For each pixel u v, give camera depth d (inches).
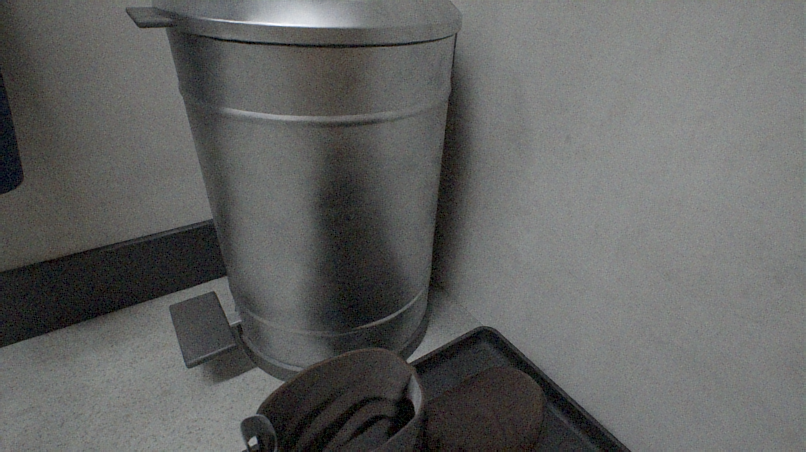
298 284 14.93
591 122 13.53
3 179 13.90
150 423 16.29
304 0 10.23
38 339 19.28
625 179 13.13
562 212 15.55
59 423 16.05
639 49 11.67
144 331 20.08
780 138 9.69
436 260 23.88
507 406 15.46
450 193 20.96
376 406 12.55
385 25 10.66
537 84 14.82
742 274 11.15
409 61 11.83
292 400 10.38
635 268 13.72
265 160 12.26
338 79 11.07
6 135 13.99
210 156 13.24
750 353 11.55
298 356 17.26
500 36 15.55
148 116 18.02
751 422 12.06
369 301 16.10
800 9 8.79
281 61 10.62
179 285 22.34
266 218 13.49
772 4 9.14
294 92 11.06
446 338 20.96
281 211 13.22
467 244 21.01
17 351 18.65
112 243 19.73
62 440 15.52
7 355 18.44
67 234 18.44
